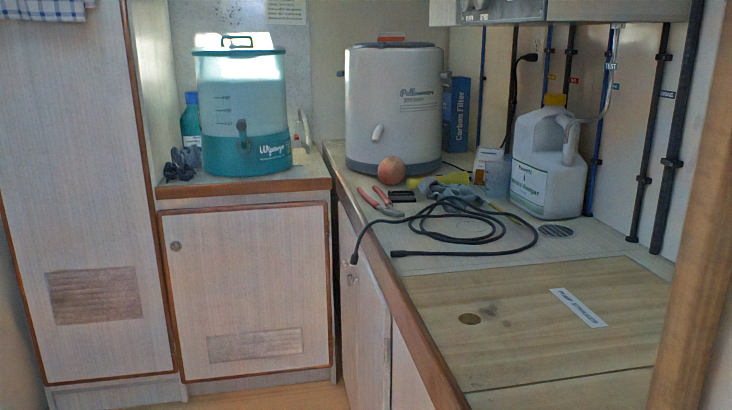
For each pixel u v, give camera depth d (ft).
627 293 2.672
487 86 5.528
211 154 4.900
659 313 2.475
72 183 4.469
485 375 2.040
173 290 4.951
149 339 5.062
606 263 3.027
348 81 4.796
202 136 4.972
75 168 4.435
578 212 3.746
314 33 6.258
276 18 6.028
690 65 2.773
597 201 3.751
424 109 4.672
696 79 2.789
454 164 5.373
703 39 2.722
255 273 5.056
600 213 3.725
